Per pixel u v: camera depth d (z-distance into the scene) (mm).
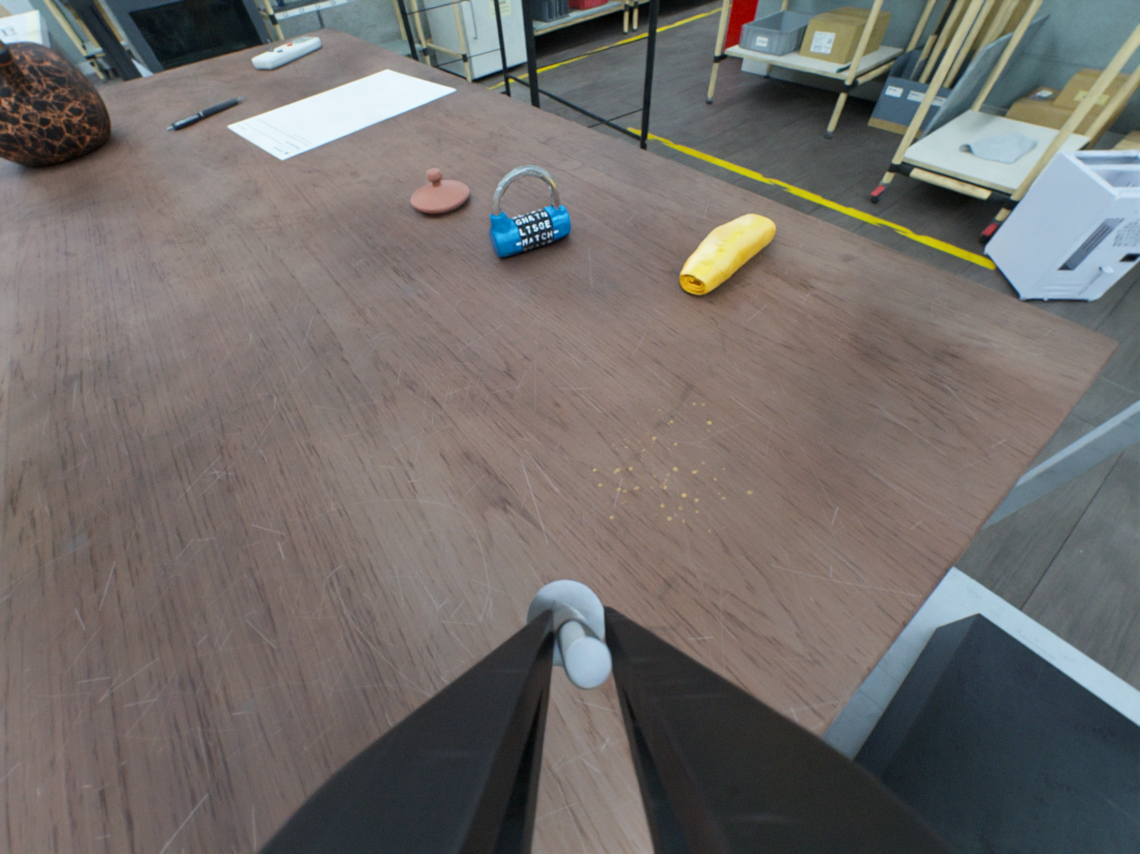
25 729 204
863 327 316
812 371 296
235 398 324
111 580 246
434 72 766
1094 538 915
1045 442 251
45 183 609
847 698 187
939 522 228
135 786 188
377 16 2948
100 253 474
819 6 2290
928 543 223
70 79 614
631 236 410
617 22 3659
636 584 222
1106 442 499
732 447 265
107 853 175
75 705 209
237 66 905
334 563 242
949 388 279
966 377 283
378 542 247
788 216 409
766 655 199
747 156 2051
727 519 239
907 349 301
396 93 712
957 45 1340
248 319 381
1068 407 263
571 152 528
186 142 658
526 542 240
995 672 586
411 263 412
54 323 402
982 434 257
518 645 85
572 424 285
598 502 251
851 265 359
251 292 405
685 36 3270
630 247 399
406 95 701
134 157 639
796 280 353
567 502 252
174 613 232
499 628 215
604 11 3245
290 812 179
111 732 201
